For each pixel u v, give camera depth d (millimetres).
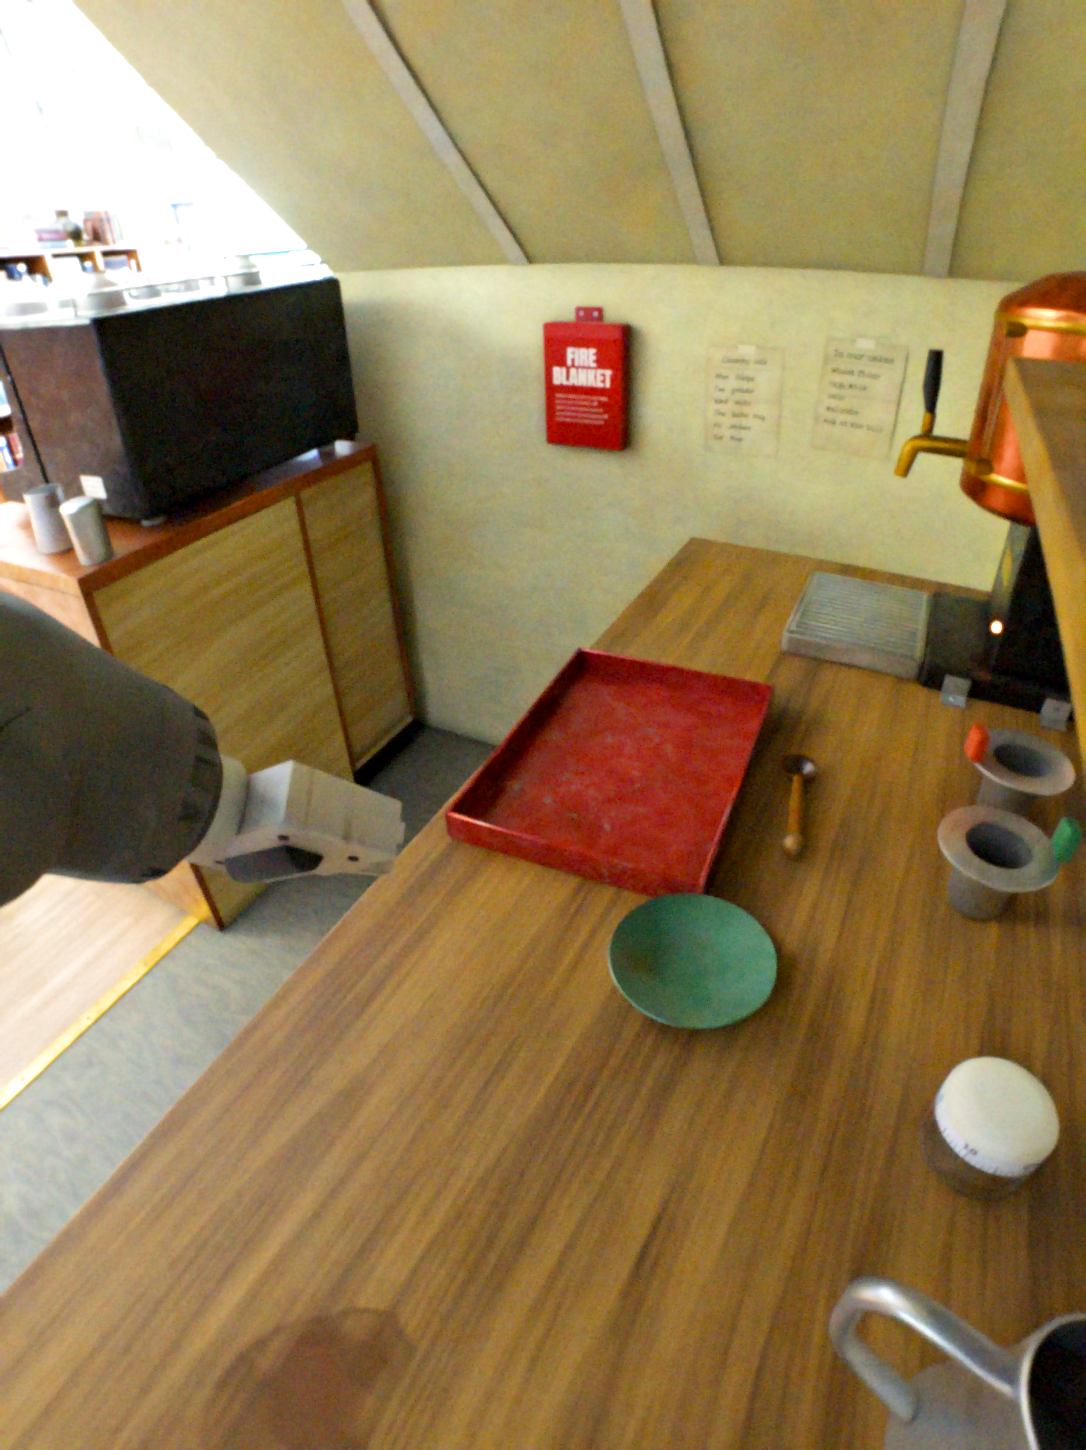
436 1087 455
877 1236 368
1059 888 565
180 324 1247
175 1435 307
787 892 581
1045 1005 479
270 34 1002
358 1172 408
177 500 1351
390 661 2078
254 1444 304
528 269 1465
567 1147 421
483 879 605
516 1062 469
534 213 1288
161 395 1256
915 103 861
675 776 696
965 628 870
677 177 1099
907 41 791
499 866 616
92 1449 304
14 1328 340
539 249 1398
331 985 521
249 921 1712
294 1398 316
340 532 1762
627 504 1659
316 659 1783
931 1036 467
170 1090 1348
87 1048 1418
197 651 1448
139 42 1074
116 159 6302
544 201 1247
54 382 1225
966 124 863
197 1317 343
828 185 1033
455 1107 444
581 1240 376
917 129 895
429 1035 487
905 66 819
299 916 1725
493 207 1289
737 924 537
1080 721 166
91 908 1739
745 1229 376
